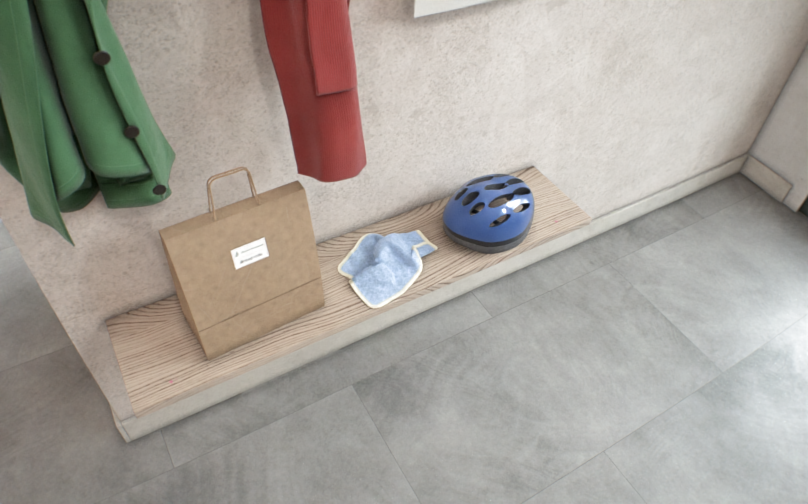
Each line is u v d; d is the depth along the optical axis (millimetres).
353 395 1551
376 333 1688
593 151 1664
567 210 1439
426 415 1525
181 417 1470
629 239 2014
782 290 1895
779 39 1800
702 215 2120
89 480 1356
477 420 1524
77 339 1142
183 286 973
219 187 1077
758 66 1843
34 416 1452
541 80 1344
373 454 1446
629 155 1786
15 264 1778
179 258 945
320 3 791
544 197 1467
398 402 1545
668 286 1879
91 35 644
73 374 1541
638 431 1530
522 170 1535
